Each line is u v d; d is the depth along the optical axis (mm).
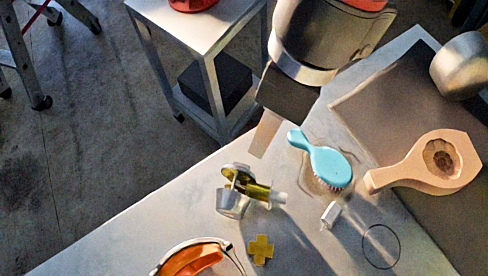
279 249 449
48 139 1656
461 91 482
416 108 538
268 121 329
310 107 268
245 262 444
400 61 591
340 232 452
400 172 452
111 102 1735
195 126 1603
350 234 449
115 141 1605
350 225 455
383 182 448
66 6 1755
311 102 264
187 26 928
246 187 455
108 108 1717
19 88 1880
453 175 445
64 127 1684
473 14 1048
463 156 451
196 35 905
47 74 1909
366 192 477
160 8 984
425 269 413
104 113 1702
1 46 2128
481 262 403
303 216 468
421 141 471
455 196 455
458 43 467
